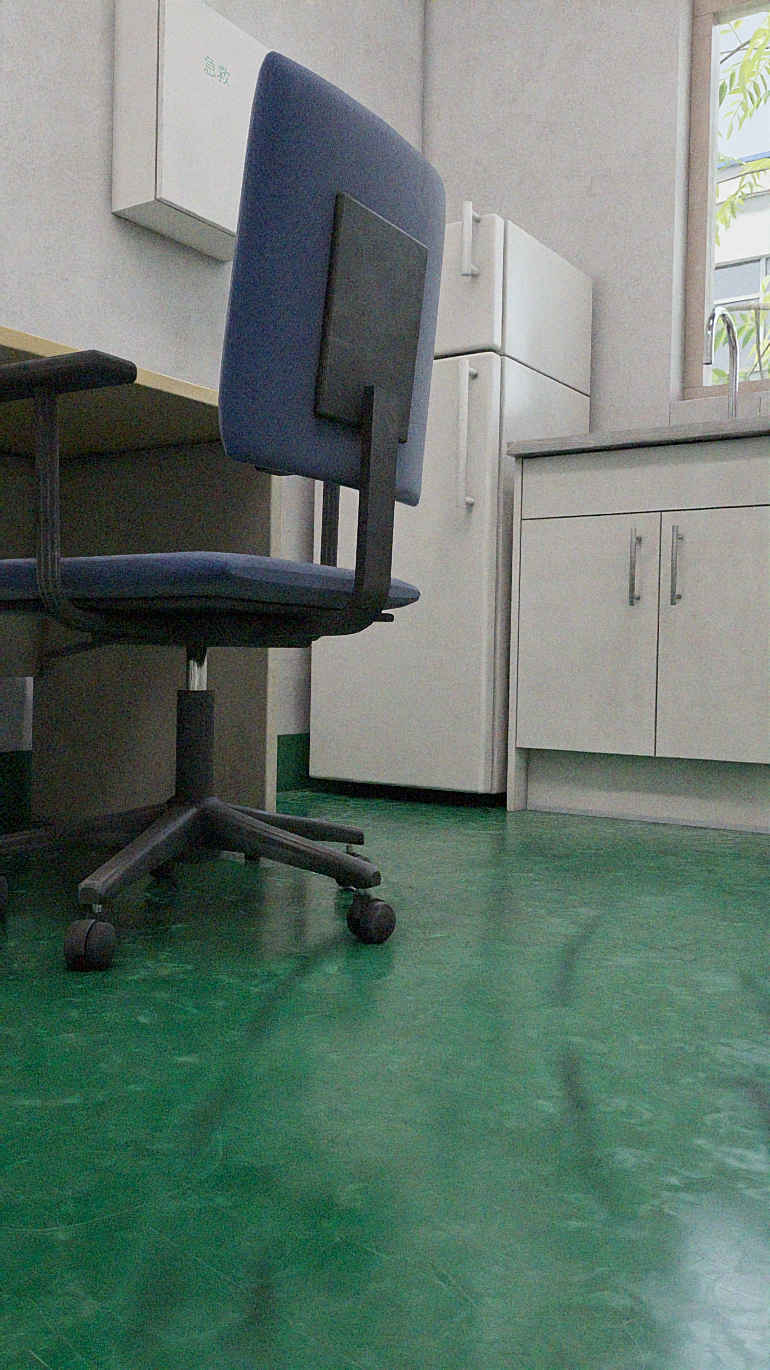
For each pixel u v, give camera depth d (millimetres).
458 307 2705
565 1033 1066
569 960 1329
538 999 1173
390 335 1407
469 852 2085
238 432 1239
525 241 2776
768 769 2414
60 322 2357
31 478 2217
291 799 2830
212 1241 671
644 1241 682
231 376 1232
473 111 3358
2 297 2239
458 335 2706
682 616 2451
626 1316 602
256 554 1939
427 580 2757
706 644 2422
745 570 2375
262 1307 602
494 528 2689
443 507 2731
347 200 1296
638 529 2506
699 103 3075
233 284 1232
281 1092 905
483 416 2669
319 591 1387
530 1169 776
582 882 1817
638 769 2577
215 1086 915
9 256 2250
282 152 1233
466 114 3372
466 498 2650
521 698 2669
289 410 1284
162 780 2066
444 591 2730
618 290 3106
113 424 1879
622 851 2134
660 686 2479
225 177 2535
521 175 3270
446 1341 577
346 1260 653
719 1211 722
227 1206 714
